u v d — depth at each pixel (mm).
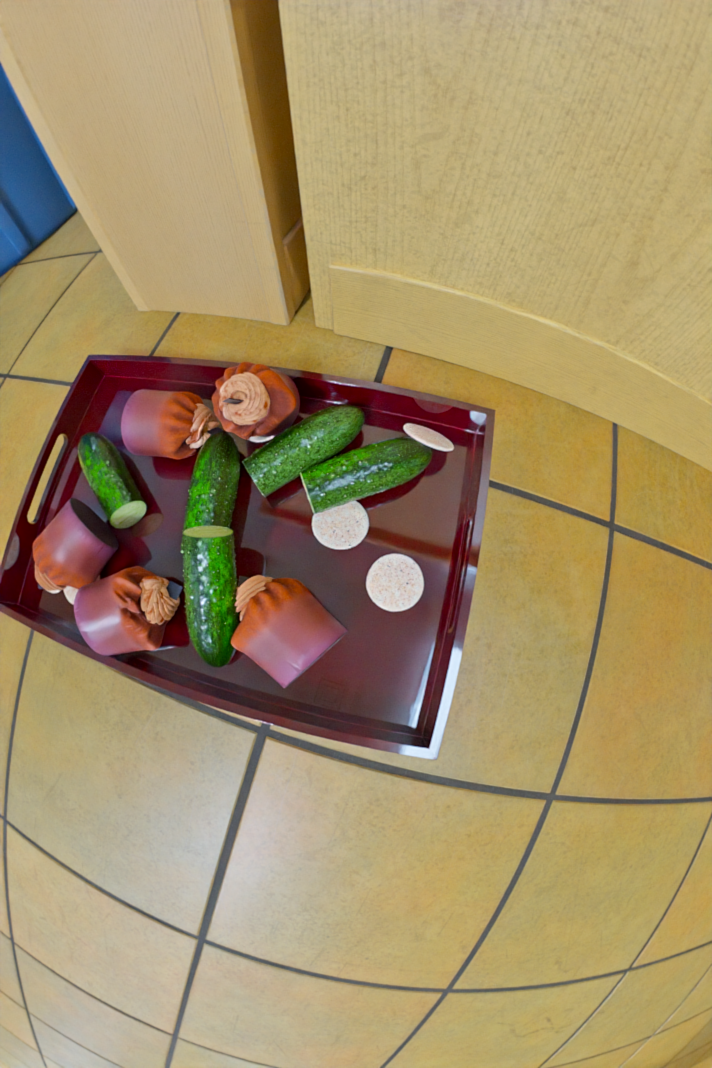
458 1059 185
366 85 149
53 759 319
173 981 240
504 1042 192
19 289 517
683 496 385
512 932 263
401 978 251
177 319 457
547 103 124
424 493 378
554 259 251
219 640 306
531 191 199
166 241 331
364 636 346
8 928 232
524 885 282
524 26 72
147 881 286
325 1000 240
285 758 327
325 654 343
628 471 393
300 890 289
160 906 277
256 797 317
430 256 298
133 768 322
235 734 333
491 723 332
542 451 400
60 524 302
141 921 268
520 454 399
